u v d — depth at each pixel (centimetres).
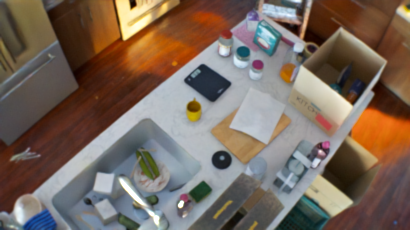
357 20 272.2
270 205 123.2
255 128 167.5
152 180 182.4
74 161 161.5
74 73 303.7
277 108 175.9
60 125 275.2
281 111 175.0
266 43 191.6
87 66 307.9
